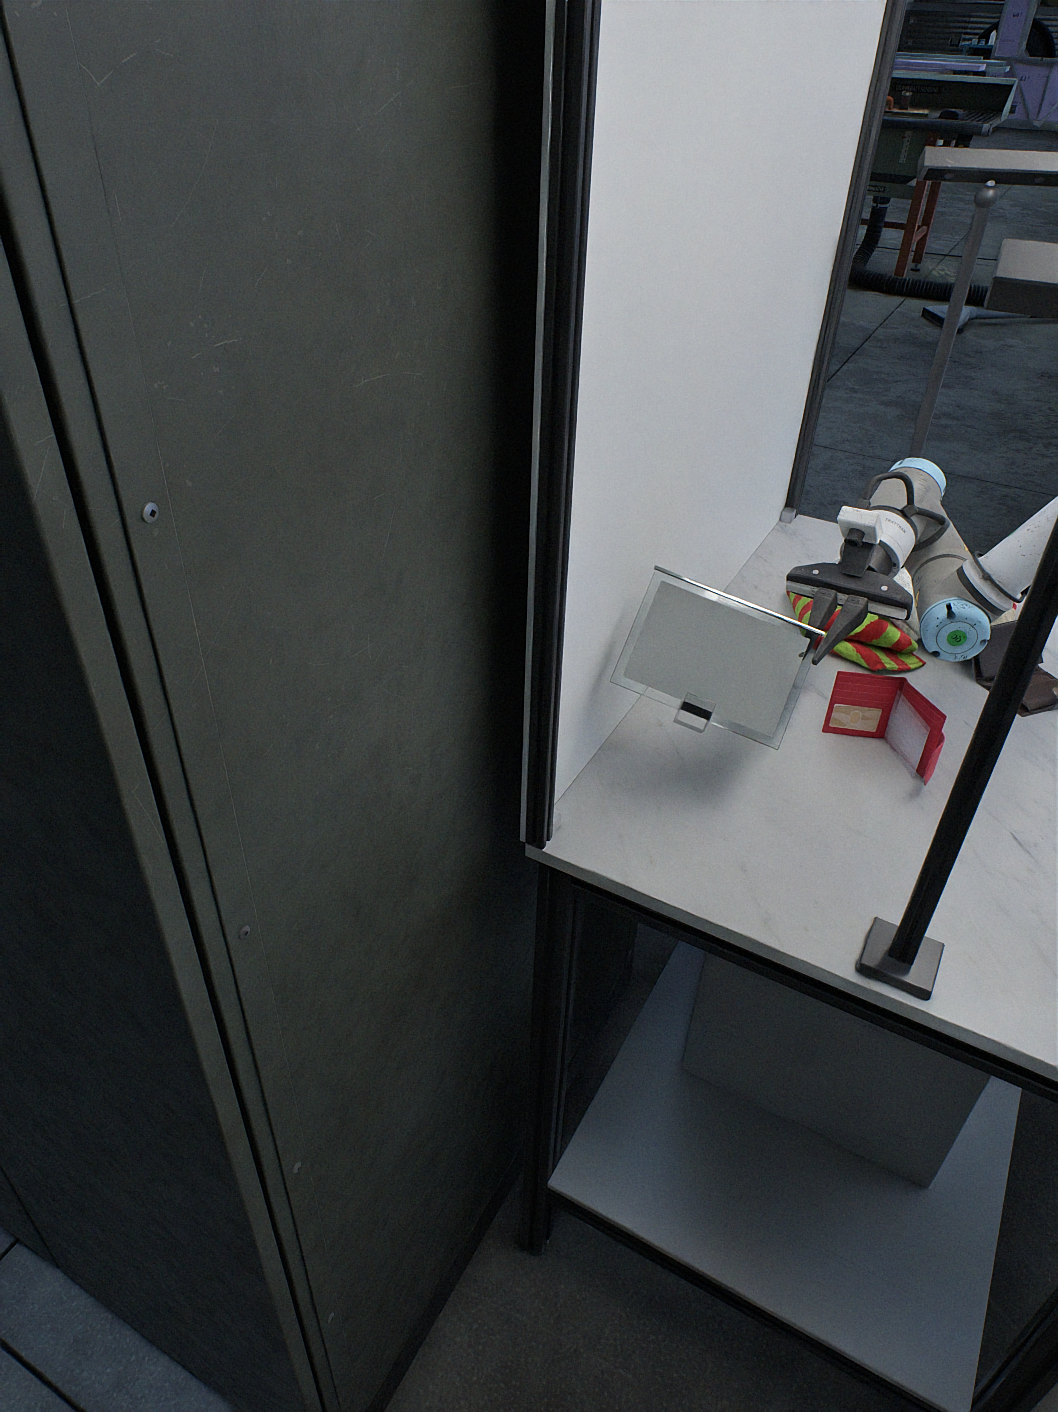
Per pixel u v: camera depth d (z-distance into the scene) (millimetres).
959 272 1211
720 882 902
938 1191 1301
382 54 500
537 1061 1152
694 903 881
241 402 489
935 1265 1226
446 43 541
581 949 1442
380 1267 1091
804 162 1046
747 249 969
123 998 655
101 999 678
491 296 664
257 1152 755
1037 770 1041
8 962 739
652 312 806
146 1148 814
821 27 956
